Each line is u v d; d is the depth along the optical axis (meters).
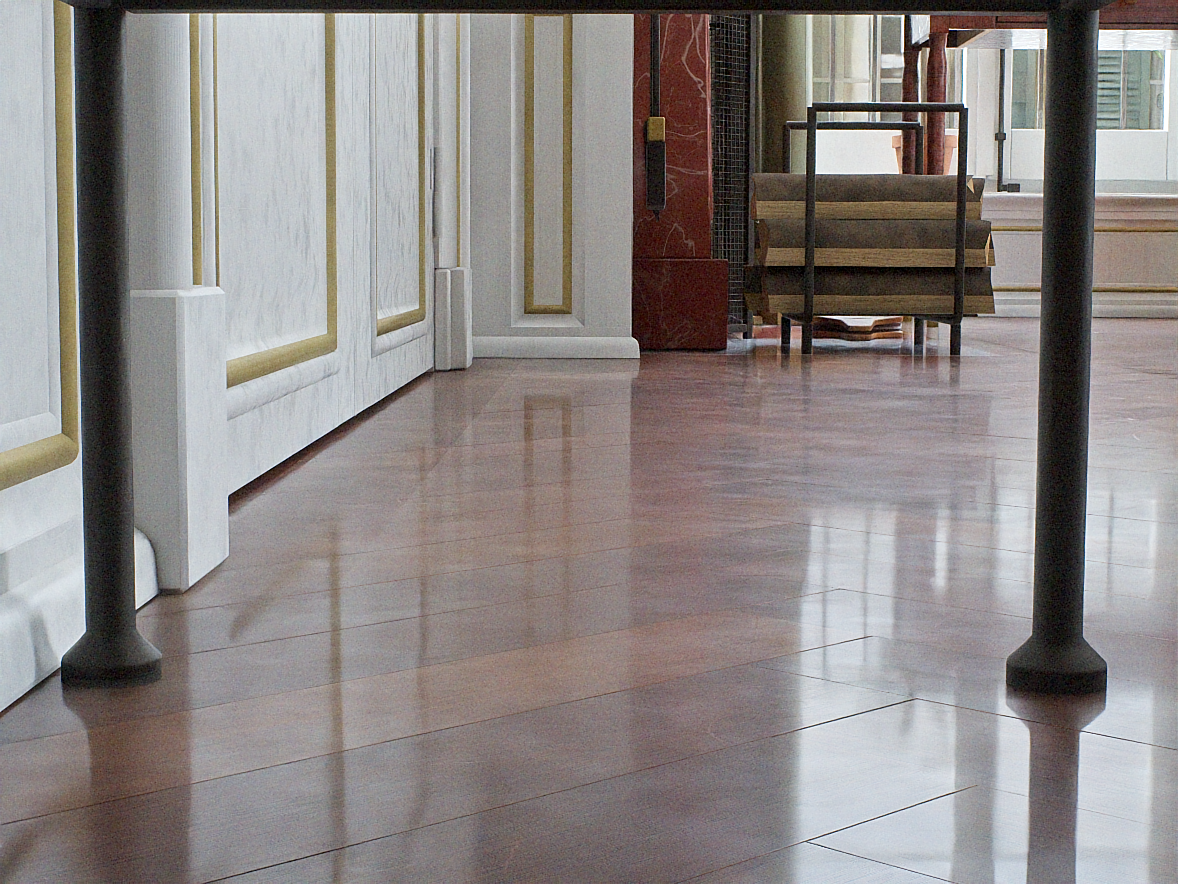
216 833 0.480
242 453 1.148
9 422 0.683
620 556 0.928
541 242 2.740
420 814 0.497
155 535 0.815
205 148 1.031
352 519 1.055
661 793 0.518
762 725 0.594
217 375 0.878
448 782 0.528
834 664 0.684
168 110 0.806
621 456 1.394
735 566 0.899
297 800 0.509
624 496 1.160
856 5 0.627
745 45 3.353
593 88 2.710
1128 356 2.856
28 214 0.704
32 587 0.667
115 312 0.638
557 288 2.744
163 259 0.810
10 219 0.683
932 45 3.968
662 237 2.991
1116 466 1.337
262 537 0.986
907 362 2.663
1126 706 0.620
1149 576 0.874
